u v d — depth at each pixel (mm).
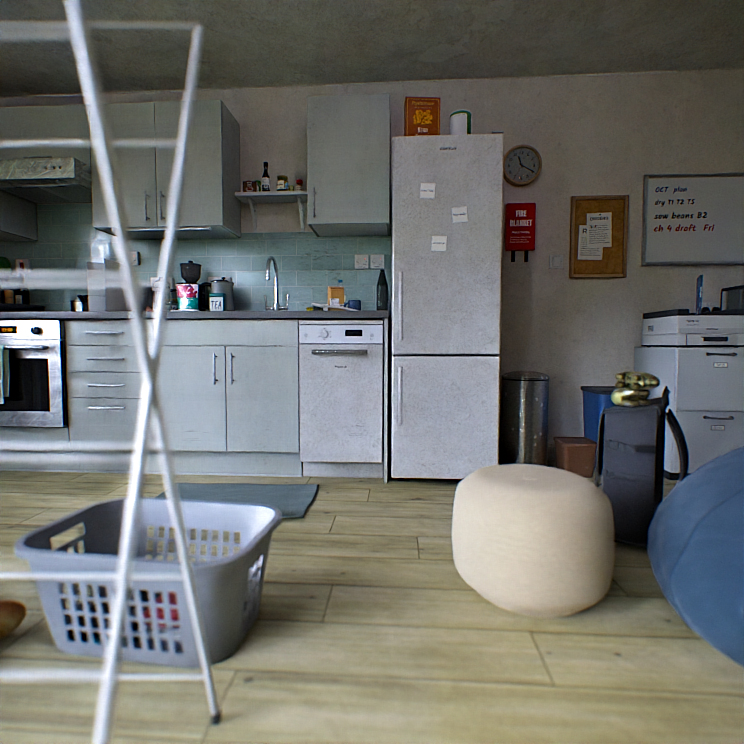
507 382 2725
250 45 2577
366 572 1509
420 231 2351
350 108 2652
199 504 1376
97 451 2668
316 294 3039
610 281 2913
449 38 2516
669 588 1178
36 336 2543
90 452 2671
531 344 2969
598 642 1156
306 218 3025
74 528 1866
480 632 1196
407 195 2346
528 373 2685
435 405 2395
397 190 2348
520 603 1223
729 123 2814
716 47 2590
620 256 2886
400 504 2150
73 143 741
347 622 1238
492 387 2369
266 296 3063
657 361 2643
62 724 905
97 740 514
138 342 606
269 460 2600
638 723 909
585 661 1087
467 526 1325
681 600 1125
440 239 2345
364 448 2480
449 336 2370
